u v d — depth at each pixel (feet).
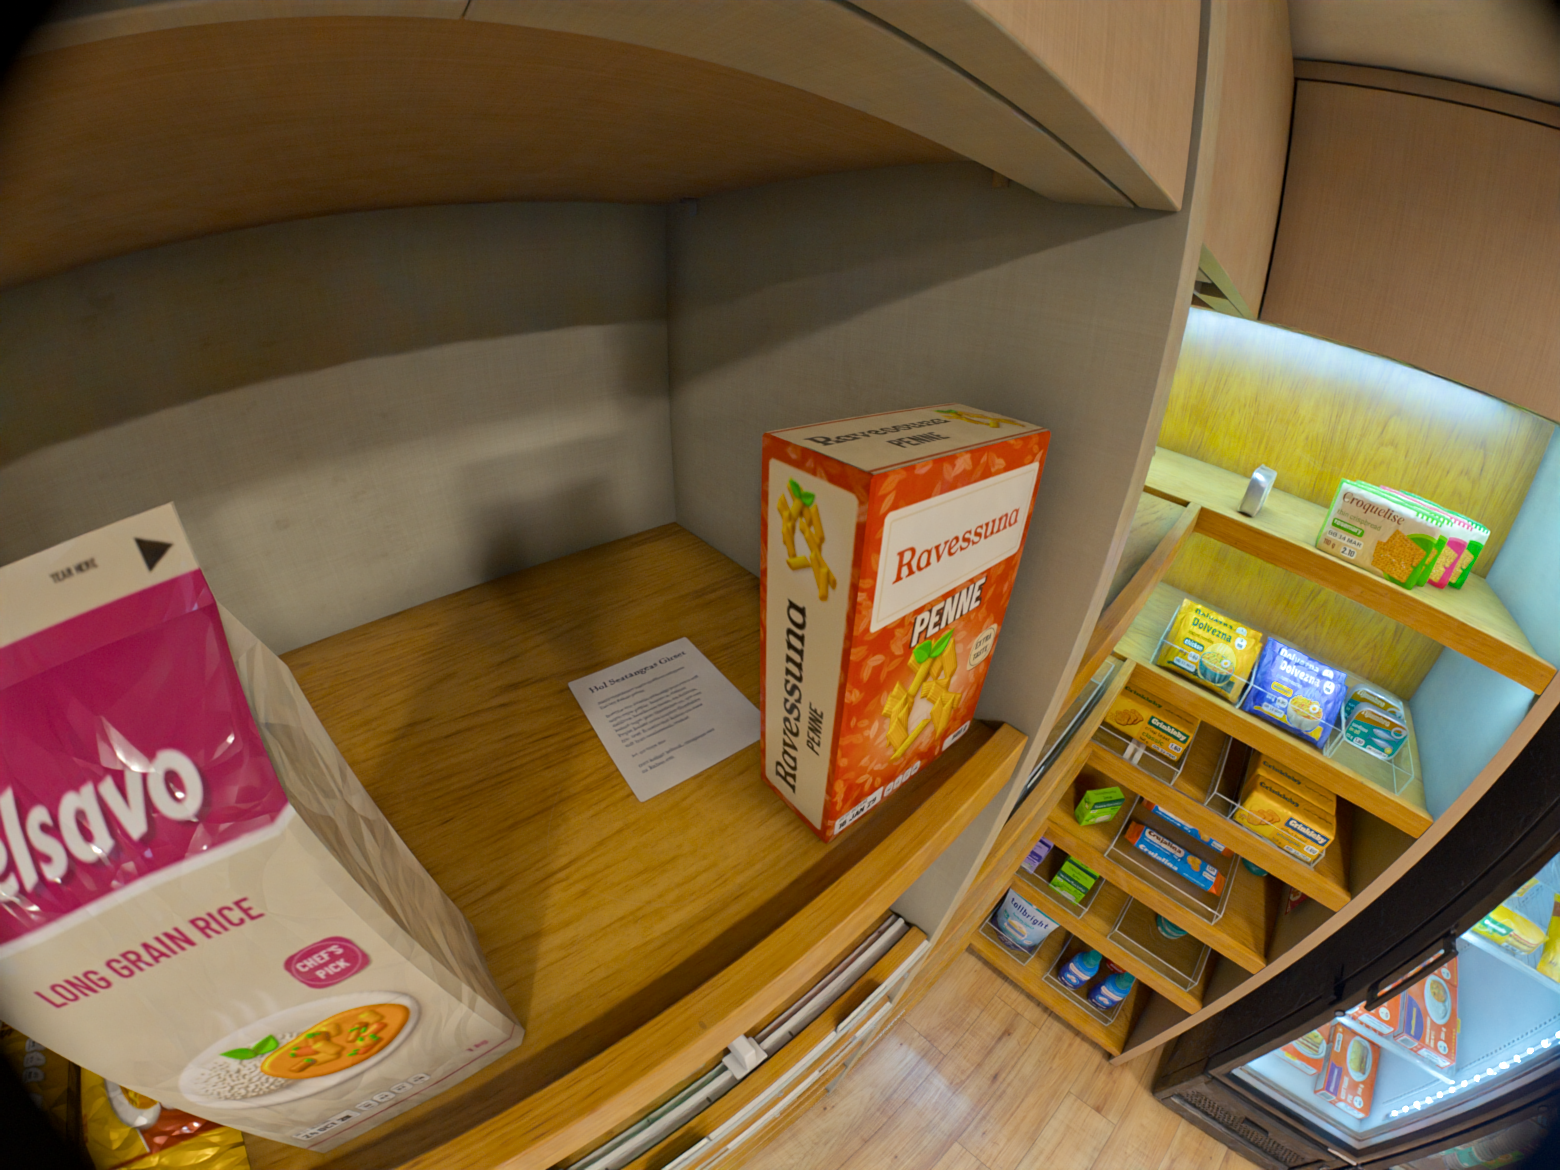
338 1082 0.285
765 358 1.214
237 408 0.804
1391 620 2.353
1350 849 2.172
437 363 1.102
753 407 1.306
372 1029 0.306
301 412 0.914
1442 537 1.547
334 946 0.269
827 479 0.540
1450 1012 1.624
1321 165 1.308
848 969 1.362
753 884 0.729
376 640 1.139
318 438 0.963
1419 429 1.991
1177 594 3.453
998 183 0.676
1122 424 0.681
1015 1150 2.972
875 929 1.505
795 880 0.738
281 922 0.234
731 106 0.524
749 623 1.323
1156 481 2.602
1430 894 1.663
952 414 0.748
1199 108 0.442
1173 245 0.542
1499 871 1.222
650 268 1.380
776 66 0.289
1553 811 1.039
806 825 0.829
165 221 0.448
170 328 0.637
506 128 0.524
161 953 0.168
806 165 0.834
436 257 0.993
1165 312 0.583
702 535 1.706
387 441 1.087
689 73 0.418
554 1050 0.481
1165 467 2.879
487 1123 0.365
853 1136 3.188
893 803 0.873
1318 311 1.550
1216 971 2.945
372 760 0.829
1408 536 1.595
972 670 0.880
